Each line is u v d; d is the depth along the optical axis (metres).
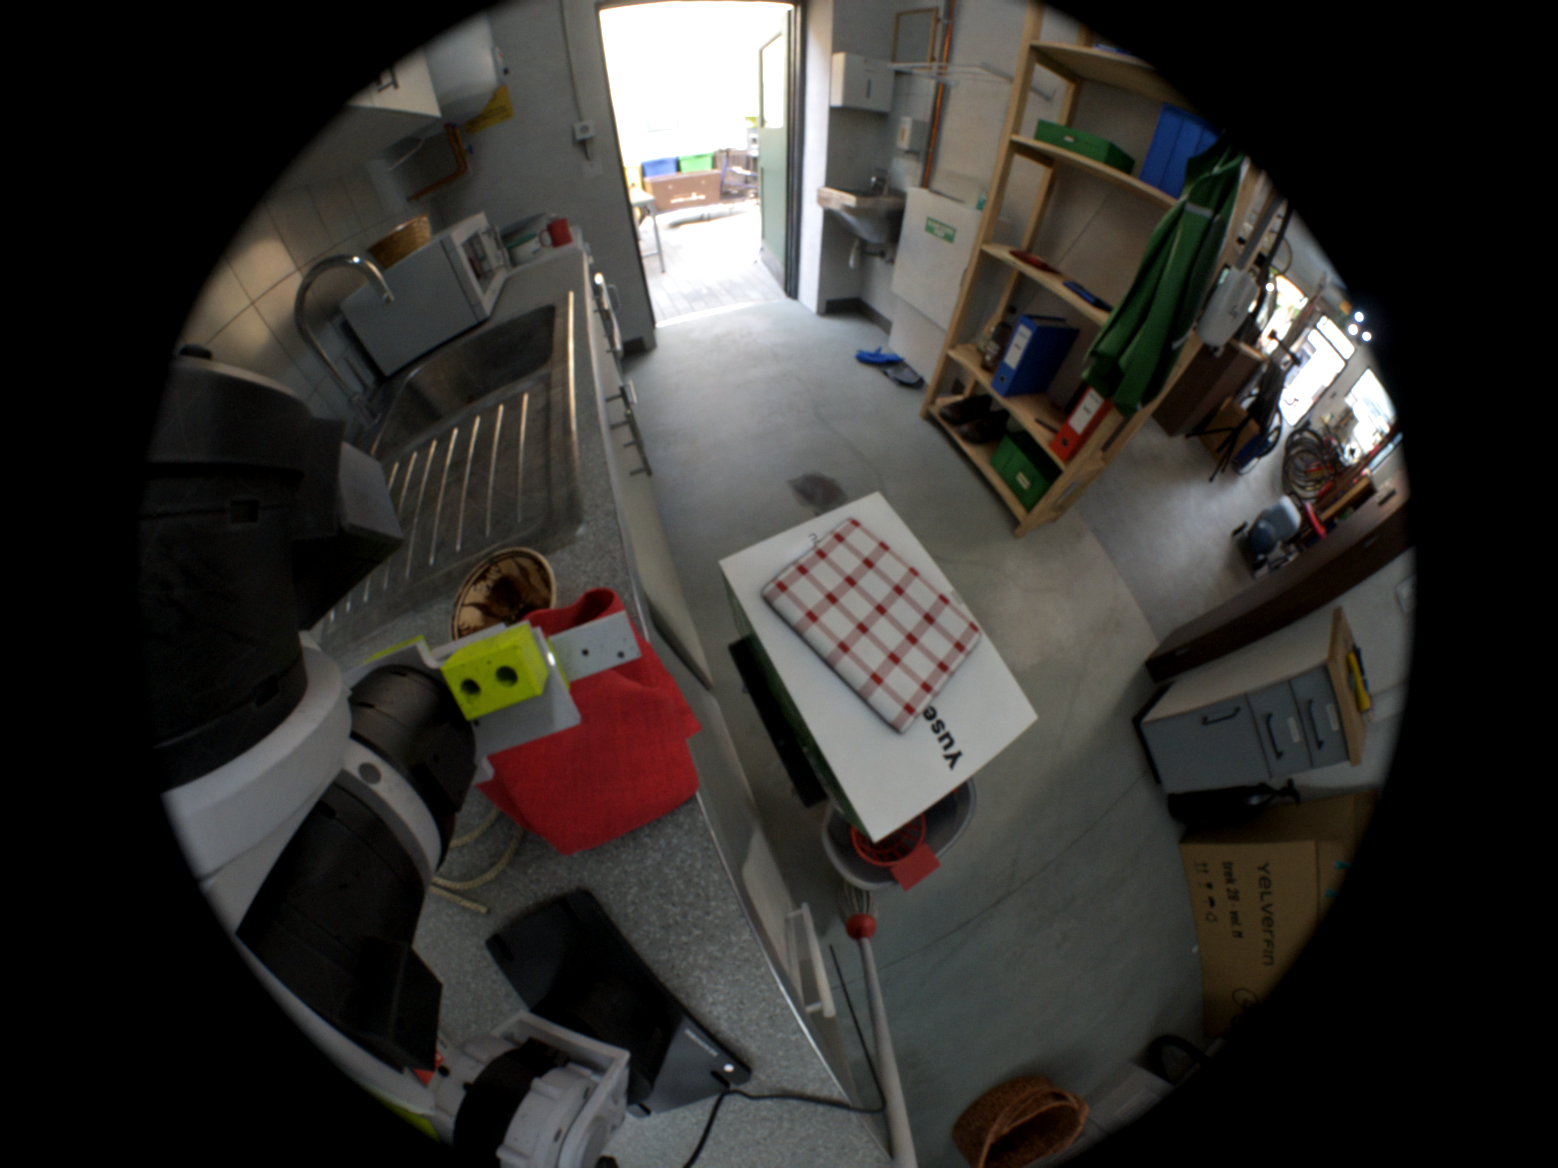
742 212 3.754
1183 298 0.350
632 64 1.832
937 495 1.445
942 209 1.037
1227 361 1.097
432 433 0.458
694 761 0.295
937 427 1.628
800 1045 0.162
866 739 0.373
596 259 1.361
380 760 0.061
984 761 0.356
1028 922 0.761
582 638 0.146
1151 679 1.081
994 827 0.918
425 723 0.087
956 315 1.152
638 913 0.214
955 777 0.351
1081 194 0.588
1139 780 0.918
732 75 2.370
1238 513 1.519
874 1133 0.106
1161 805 0.859
